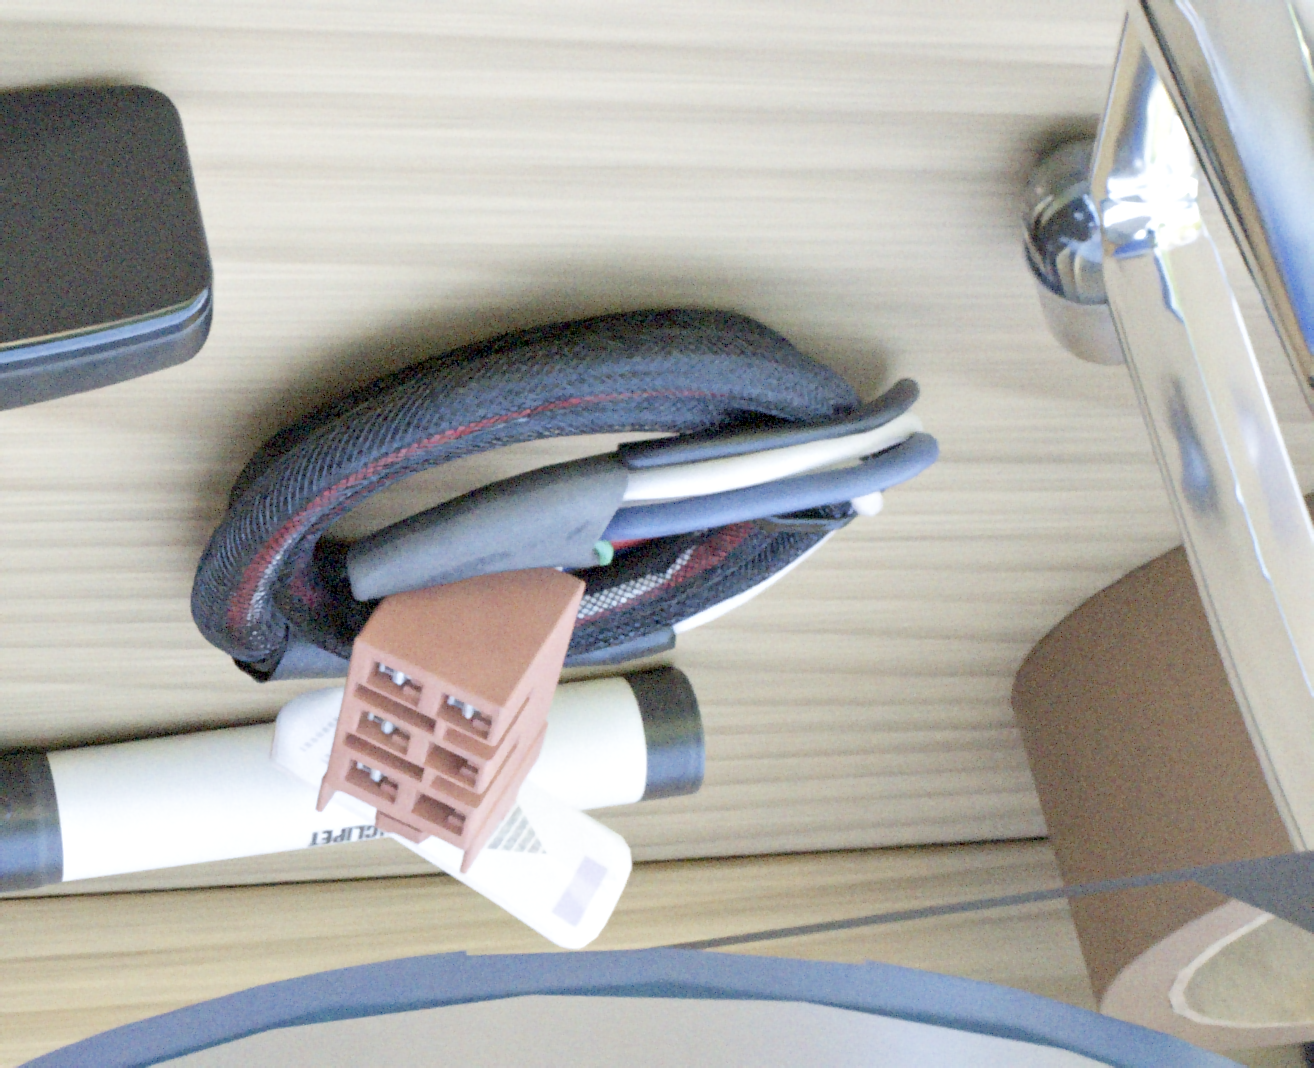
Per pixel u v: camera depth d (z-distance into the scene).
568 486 0.382
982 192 0.373
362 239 0.362
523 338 0.381
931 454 0.391
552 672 0.406
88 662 0.447
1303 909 0.092
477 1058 0.082
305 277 0.367
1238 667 0.296
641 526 0.386
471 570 0.388
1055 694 0.490
